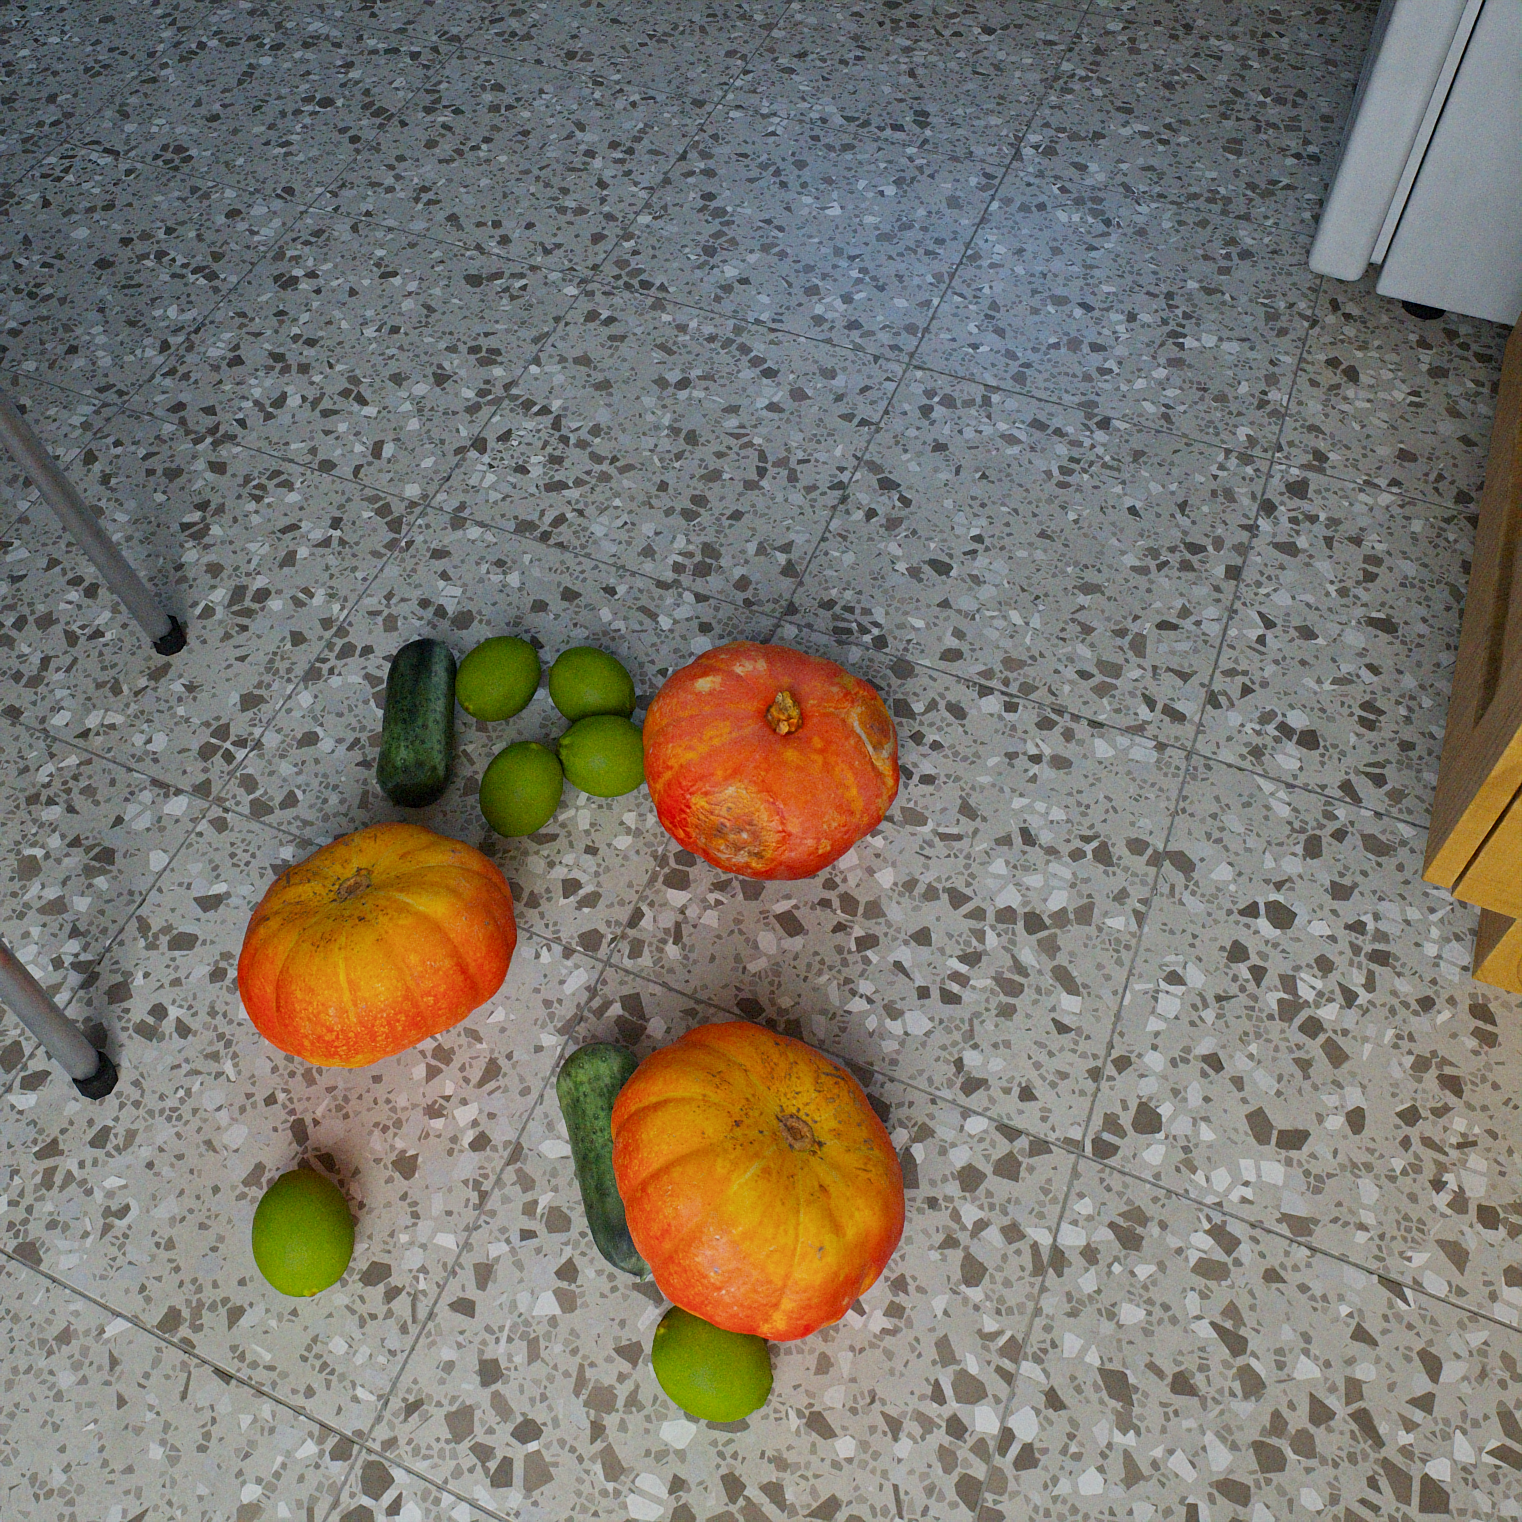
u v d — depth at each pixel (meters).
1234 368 1.454
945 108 1.741
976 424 1.421
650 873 1.141
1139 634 1.261
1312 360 1.456
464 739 1.224
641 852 1.153
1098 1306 0.938
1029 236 1.591
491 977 0.998
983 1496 0.877
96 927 1.132
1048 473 1.379
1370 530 1.320
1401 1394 0.900
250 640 1.297
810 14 1.878
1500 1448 0.880
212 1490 0.895
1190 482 1.364
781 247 1.596
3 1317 0.961
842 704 1.113
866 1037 1.054
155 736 1.239
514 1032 1.067
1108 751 1.191
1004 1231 0.969
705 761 1.077
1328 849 1.129
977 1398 0.909
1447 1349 0.914
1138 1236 0.963
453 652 1.280
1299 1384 0.906
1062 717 1.213
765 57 1.822
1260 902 1.105
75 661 1.291
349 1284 0.966
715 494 1.380
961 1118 1.016
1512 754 0.906
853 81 1.783
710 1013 1.070
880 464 1.394
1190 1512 0.867
